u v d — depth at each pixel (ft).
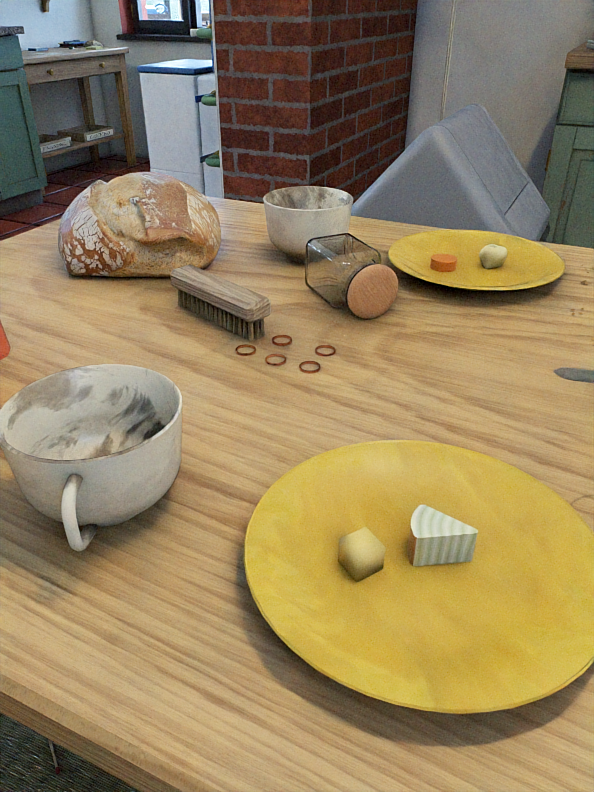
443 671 0.990
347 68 6.543
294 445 1.564
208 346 2.002
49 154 12.904
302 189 2.704
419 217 3.786
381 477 1.396
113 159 15.732
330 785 0.894
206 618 1.133
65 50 13.163
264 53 5.943
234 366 1.895
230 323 2.078
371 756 0.927
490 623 1.086
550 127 7.946
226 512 1.363
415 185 3.707
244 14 5.853
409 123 8.656
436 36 8.019
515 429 1.618
